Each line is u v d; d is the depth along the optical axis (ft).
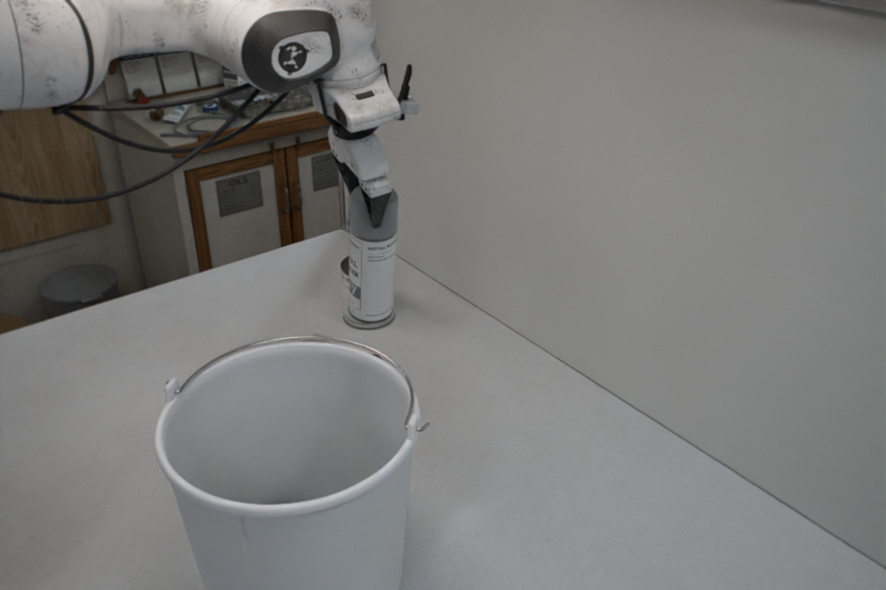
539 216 4.818
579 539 3.818
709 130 3.712
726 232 3.812
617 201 4.292
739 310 3.892
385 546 3.144
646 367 4.507
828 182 3.342
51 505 3.948
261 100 9.519
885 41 2.999
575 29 4.151
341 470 3.842
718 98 3.623
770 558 3.739
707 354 4.133
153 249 9.810
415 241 5.989
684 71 3.719
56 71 2.310
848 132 3.212
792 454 3.911
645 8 3.779
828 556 3.755
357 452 3.753
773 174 3.527
